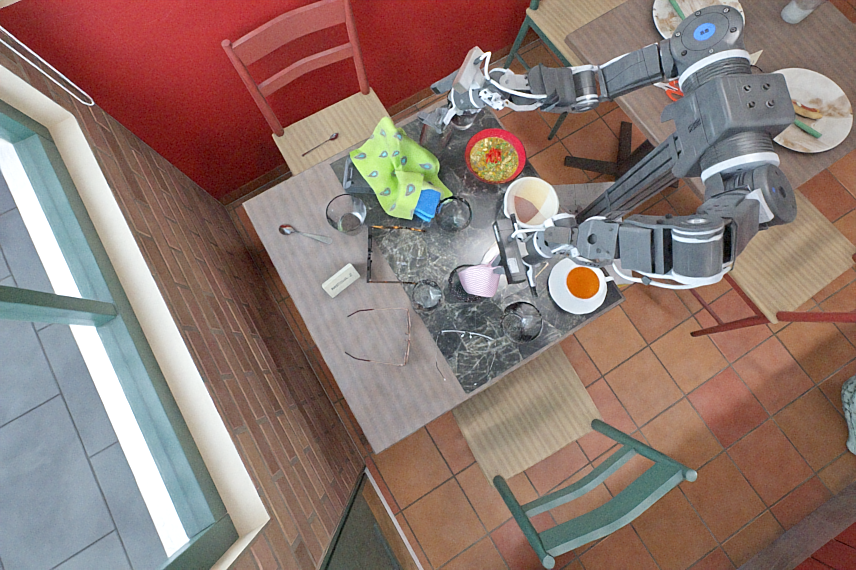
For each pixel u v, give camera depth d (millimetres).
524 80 791
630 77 802
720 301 1826
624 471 1668
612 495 1650
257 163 1762
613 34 1253
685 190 1943
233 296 1308
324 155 1471
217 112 1390
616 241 624
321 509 1015
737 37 692
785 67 1229
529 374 1306
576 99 870
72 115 957
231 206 1916
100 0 923
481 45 1896
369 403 1011
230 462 795
